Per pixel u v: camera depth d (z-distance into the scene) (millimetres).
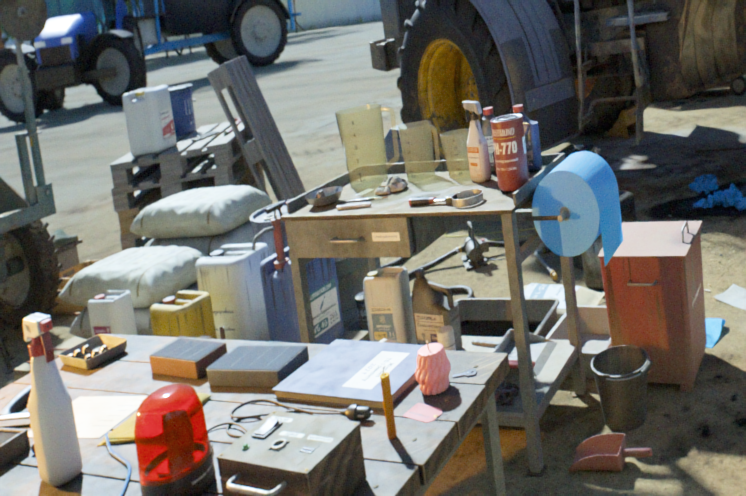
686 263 2981
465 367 1622
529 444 2678
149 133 5493
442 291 3182
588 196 2636
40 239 4652
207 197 4420
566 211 2672
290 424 1315
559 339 3477
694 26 5510
